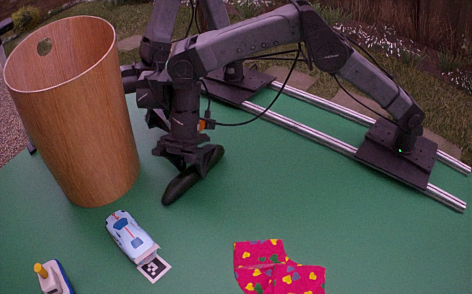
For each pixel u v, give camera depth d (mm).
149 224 589
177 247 548
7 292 424
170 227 584
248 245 539
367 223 566
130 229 537
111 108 533
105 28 564
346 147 709
